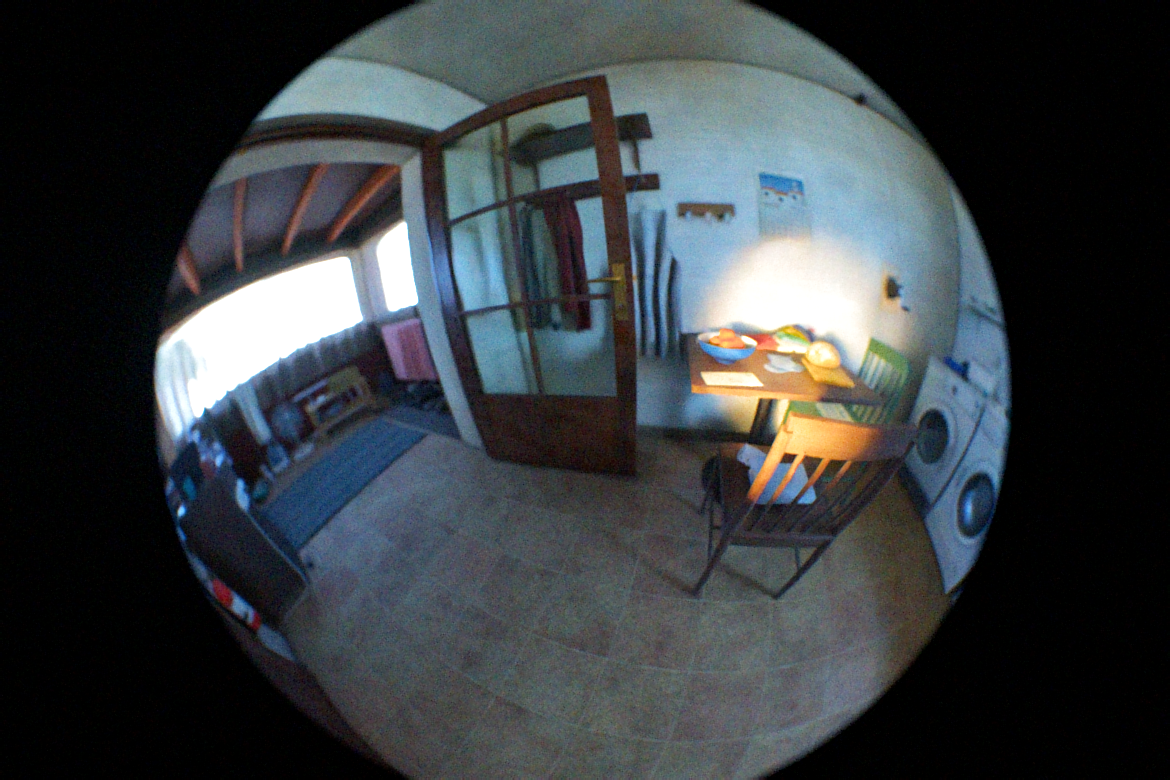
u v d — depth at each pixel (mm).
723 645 511
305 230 1380
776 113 480
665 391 1542
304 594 501
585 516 1188
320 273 1945
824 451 318
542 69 613
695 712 294
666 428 1652
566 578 889
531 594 824
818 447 323
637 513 1165
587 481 1408
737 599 663
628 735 260
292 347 1766
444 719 254
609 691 438
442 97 584
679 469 1396
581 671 520
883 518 615
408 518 1175
